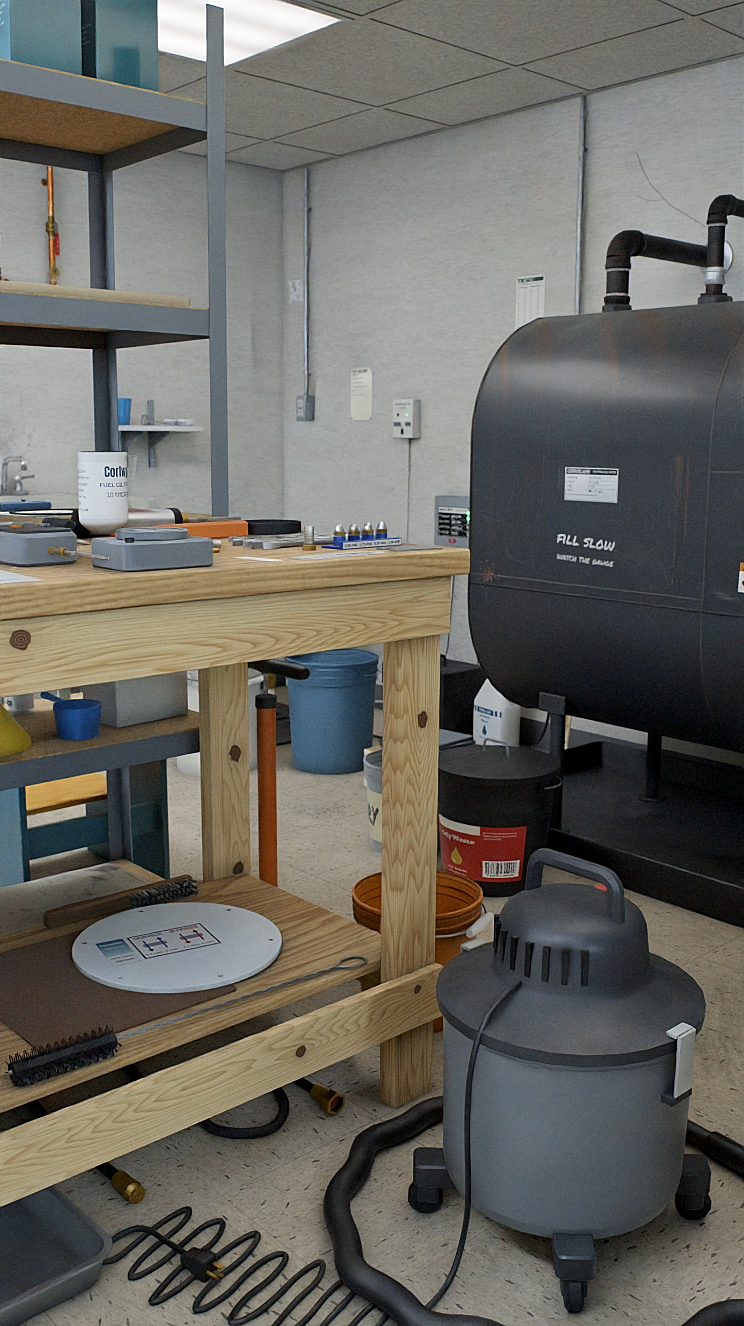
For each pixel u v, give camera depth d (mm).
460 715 4225
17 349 4195
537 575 3035
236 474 4911
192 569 1476
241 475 4929
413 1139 1816
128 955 1849
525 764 2805
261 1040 1659
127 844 2686
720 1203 1655
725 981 2362
